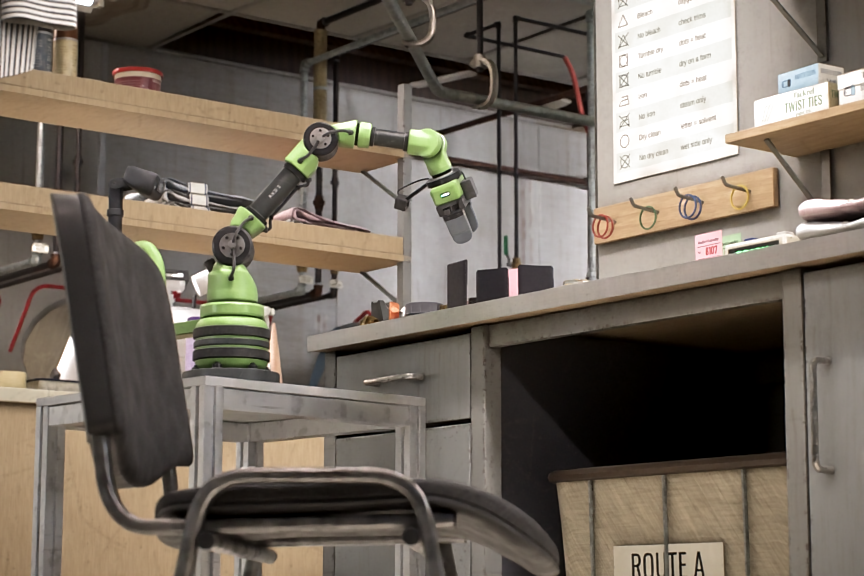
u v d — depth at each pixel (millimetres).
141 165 8866
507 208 10095
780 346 3975
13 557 4955
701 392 3972
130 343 2372
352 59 9633
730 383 4023
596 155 4566
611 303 3412
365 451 3918
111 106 5278
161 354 2506
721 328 3729
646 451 3864
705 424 3967
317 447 5531
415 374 3782
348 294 9445
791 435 3046
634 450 3846
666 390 3916
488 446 3633
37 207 5112
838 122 3784
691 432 3942
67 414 3664
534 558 2125
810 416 2969
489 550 3605
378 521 2083
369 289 9522
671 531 3368
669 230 4353
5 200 5062
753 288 3153
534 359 3725
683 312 3271
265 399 3467
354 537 2497
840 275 3000
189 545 2047
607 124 4547
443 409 3734
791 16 4128
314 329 9306
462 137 9979
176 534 2107
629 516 3444
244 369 3658
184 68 9062
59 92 5192
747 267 3107
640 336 3836
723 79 4260
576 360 3787
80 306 2118
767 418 4072
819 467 2954
